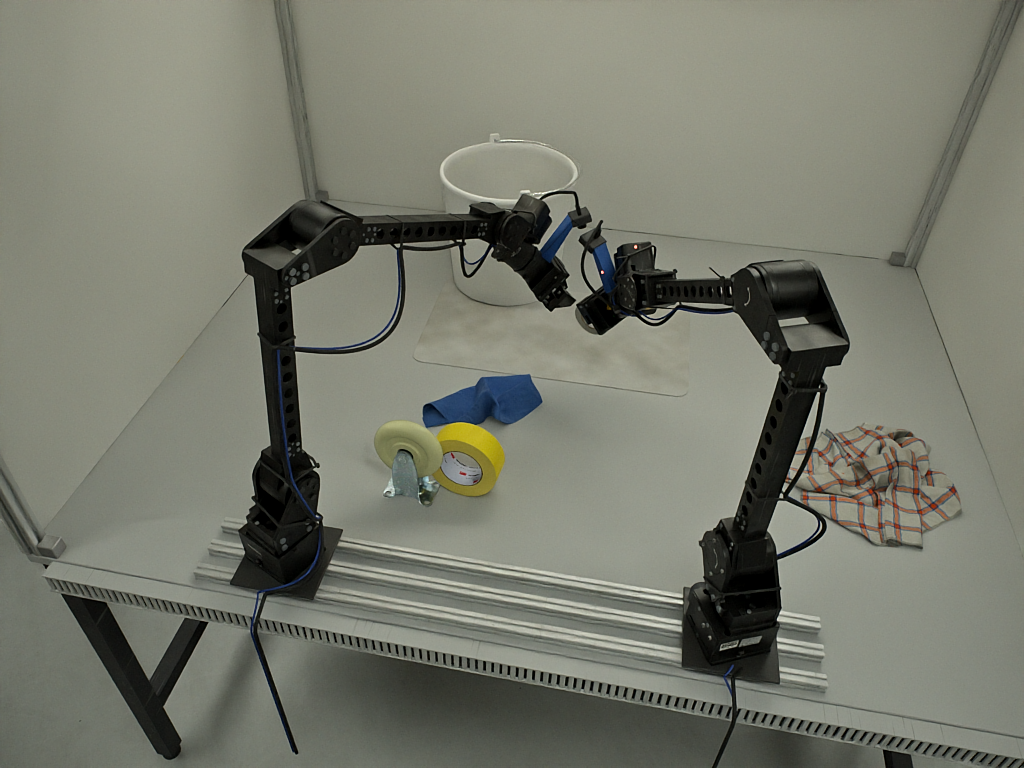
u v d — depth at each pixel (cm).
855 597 126.4
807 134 188.0
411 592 126.3
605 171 204.0
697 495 142.5
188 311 171.0
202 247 173.1
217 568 126.9
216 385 163.9
